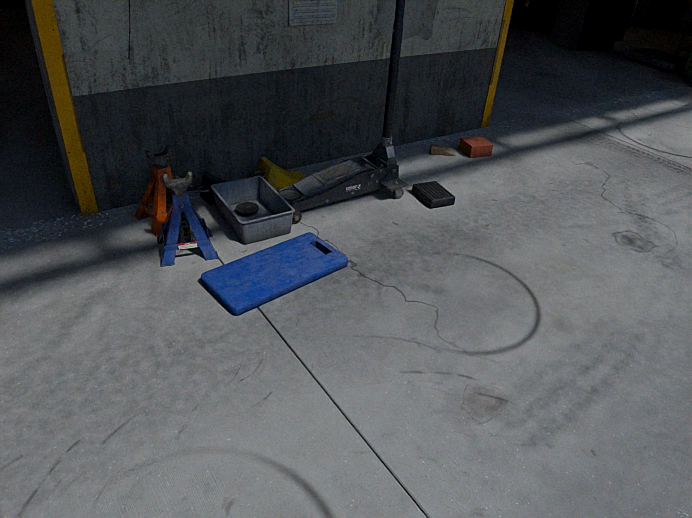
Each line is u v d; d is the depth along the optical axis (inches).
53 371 52.77
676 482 46.25
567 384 55.62
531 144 112.62
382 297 66.08
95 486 42.87
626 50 190.23
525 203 89.59
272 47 81.43
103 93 70.93
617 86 158.28
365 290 67.05
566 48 199.63
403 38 94.45
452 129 113.95
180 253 71.33
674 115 138.09
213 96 80.10
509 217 85.15
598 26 194.26
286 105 88.08
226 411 50.19
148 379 52.81
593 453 48.51
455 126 114.01
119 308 61.36
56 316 59.51
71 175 74.40
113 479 43.52
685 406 53.82
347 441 48.25
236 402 51.16
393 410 51.53
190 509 41.87
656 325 64.60
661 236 83.22
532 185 95.68
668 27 267.04
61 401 49.76
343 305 64.34
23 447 45.32
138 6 67.90
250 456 46.31
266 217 72.78
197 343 57.47
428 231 79.96
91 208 77.86
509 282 70.33
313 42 84.94
